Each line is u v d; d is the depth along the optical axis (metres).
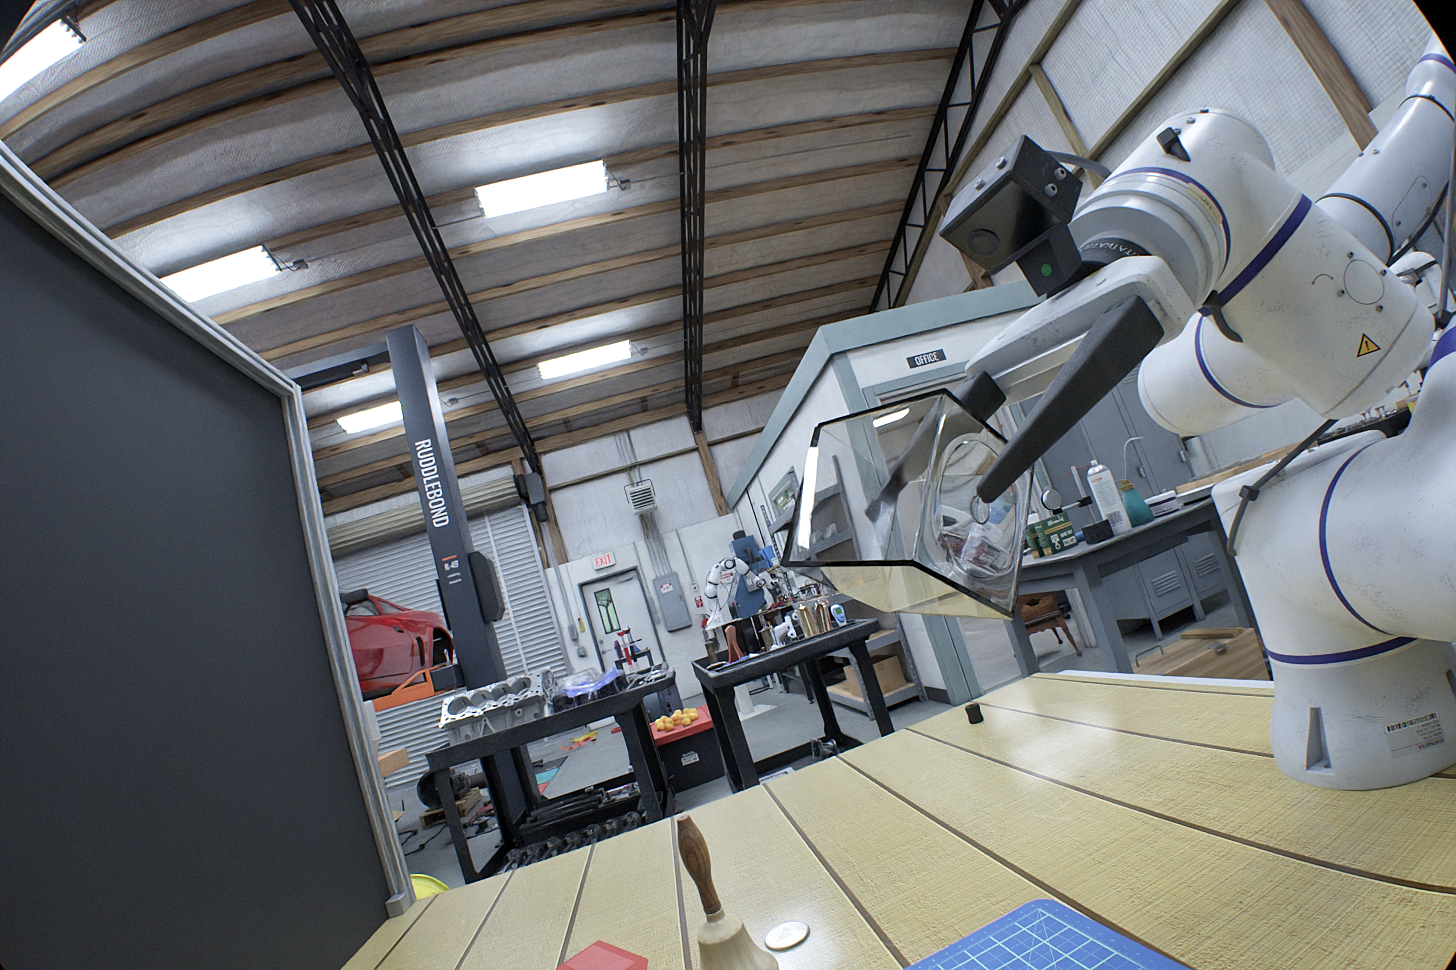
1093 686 0.977
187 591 0.700
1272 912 0.345
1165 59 3.653
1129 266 0.279
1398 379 0.307
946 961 0.441
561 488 9.022
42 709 0.440
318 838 0.814
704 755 3.887
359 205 4.998
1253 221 0.329
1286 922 0.329
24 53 2.227
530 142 5.075
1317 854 0.374
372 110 3.874
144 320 0.726
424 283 5.967
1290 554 0.449
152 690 0.593
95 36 2.707
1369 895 0.306
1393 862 0.319
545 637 8.428
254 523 0.897
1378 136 0.443
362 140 4.526
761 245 7.111
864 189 6.824
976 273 6.288
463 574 4.174
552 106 4.788
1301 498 0.443
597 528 8.947
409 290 5.980
